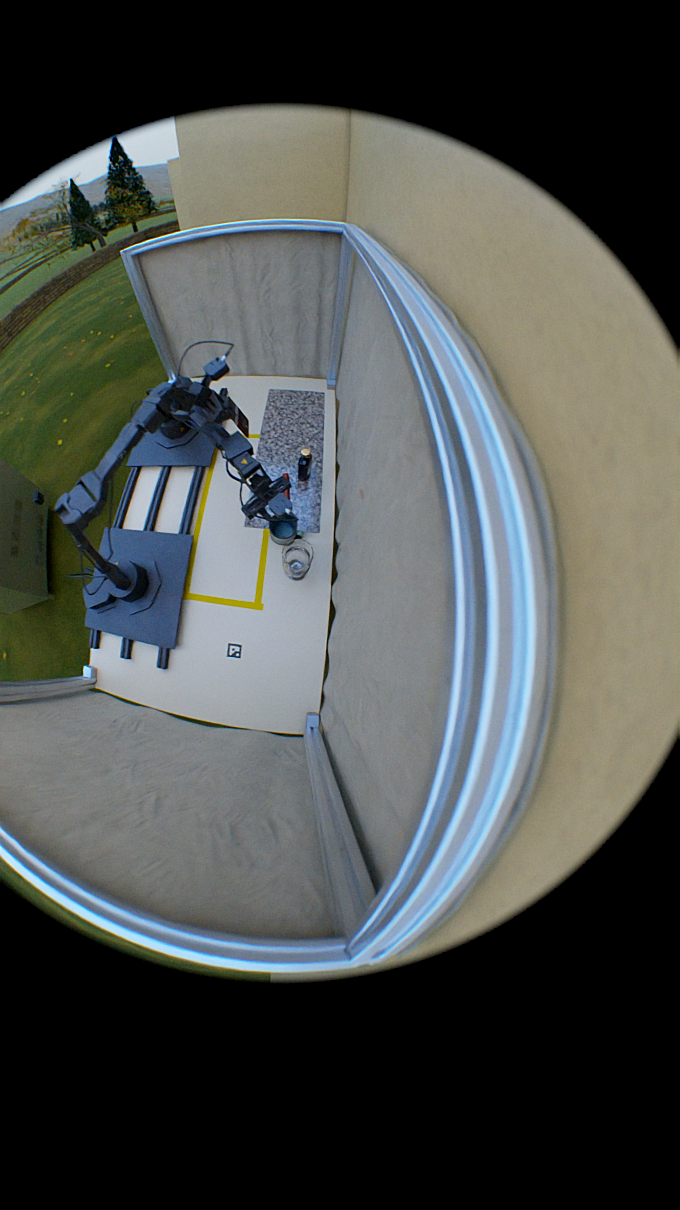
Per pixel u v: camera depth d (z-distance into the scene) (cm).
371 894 9.0
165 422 96.1
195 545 92.6
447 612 12.1
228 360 111.6
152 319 81.8
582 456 8.3
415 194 12.4
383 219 28.8
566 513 10.1
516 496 10.1
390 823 16.9
